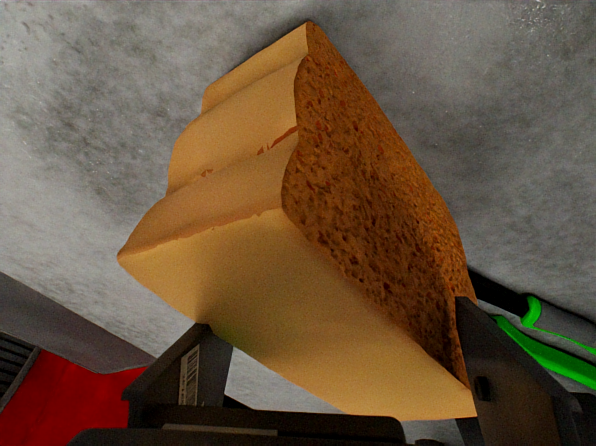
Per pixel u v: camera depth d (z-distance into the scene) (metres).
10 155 0.240
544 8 0.154
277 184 0.093
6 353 2.166
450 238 0.204
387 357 0.128
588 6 0.152
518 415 0.097
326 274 0.100
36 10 0.177
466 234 0.241
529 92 0.178
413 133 0.198
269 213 0.090
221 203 0.100
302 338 0.123
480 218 0.231
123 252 0.110
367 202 0.132
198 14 0.171
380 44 0.171
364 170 0.140
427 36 0.166
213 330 0.126
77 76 0.198
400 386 0.144
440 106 0.187
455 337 0.152
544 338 0.310
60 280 0.332
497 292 0.260
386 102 0.189
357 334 0.119
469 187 0.217
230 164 0.121
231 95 0.157
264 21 0.170
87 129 0.220
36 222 0.282
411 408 0.159
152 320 0.359
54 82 0.202
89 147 0.228
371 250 0.118
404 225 0.151
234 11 0.168
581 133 0.188
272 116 0.117
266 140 0.116
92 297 0.345
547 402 0.083
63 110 0.213
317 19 0.167
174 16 0.173
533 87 0.176
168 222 0.109
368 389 0.147
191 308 0.118
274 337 0.125
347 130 0.142
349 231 0.111
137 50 0.185
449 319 0.153
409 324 0.123
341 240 0.105
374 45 0.171
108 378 1.539
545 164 0.202
